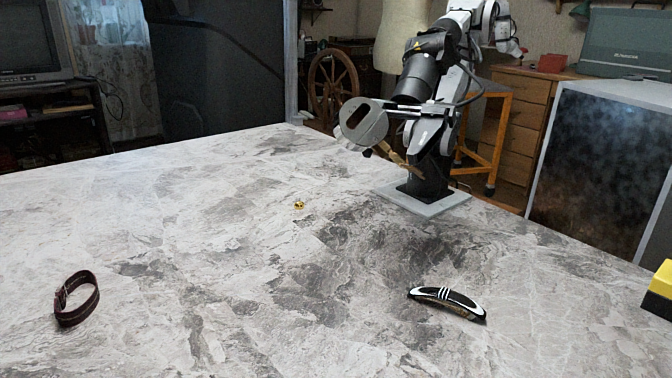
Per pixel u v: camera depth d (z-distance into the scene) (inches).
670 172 46.35
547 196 63.42
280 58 80.81
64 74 88.08
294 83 49.08
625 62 83.79
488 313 20.98
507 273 24.16
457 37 27.48
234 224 28.22
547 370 17.79
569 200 59.69
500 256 25.77
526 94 93.21
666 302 20.64
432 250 26.14
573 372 17.73
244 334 19.11
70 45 97.58
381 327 19.84
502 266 24.79
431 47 25.31
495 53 120.13
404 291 22.36
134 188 32.78
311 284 22.63
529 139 95.22
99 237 26.12
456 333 19.64
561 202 61.06
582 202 57.67
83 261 23.75
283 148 42.59
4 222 27.33
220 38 68.87
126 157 38.79
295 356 18.05
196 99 75.52
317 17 143.89
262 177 35.65
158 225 27.73
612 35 84.36
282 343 18.70
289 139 45.32
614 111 51.80
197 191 32.69
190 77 74.67
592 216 56.41
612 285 23.42
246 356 17.95
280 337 19.03
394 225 28.87
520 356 18.46
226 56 70.62
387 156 122.45
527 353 18.63
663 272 21.19
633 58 82.57
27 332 18.67
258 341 18.76
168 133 84.70
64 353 17.69
